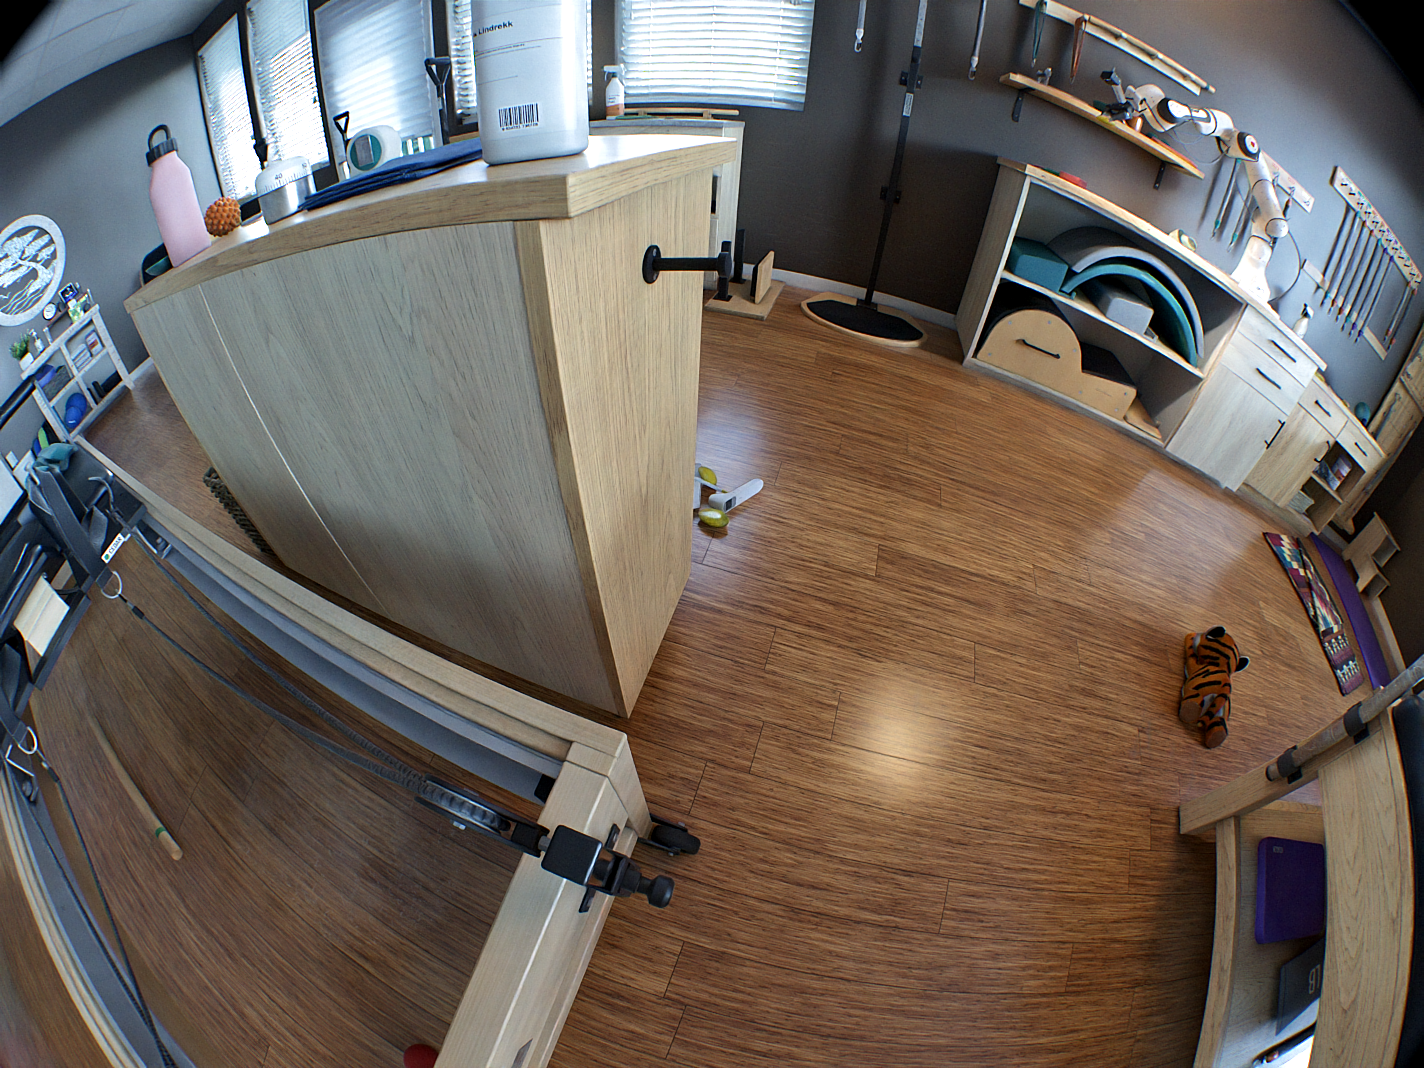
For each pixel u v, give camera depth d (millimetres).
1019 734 835
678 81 1496
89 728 617
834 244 1893
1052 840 698
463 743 428
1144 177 1025
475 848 687
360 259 250
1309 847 398
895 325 1870
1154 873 617
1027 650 954
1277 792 423
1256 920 369
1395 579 909
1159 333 1395
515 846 244
